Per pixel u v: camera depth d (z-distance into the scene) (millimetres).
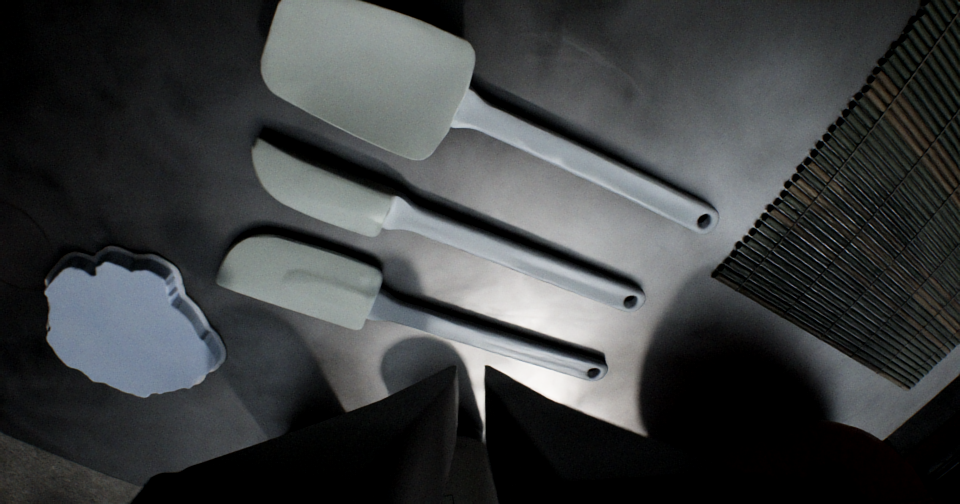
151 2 190
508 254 268
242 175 238
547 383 337
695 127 247
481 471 318
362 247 267
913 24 220
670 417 375
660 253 287
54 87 202
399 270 277
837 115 249
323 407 332
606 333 317
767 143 255
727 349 339
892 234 299
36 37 189
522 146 235
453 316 294
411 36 197
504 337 301
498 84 227
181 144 226
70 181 228
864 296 328
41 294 263
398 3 204
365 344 304
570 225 272
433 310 289
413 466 77
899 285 327
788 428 344
